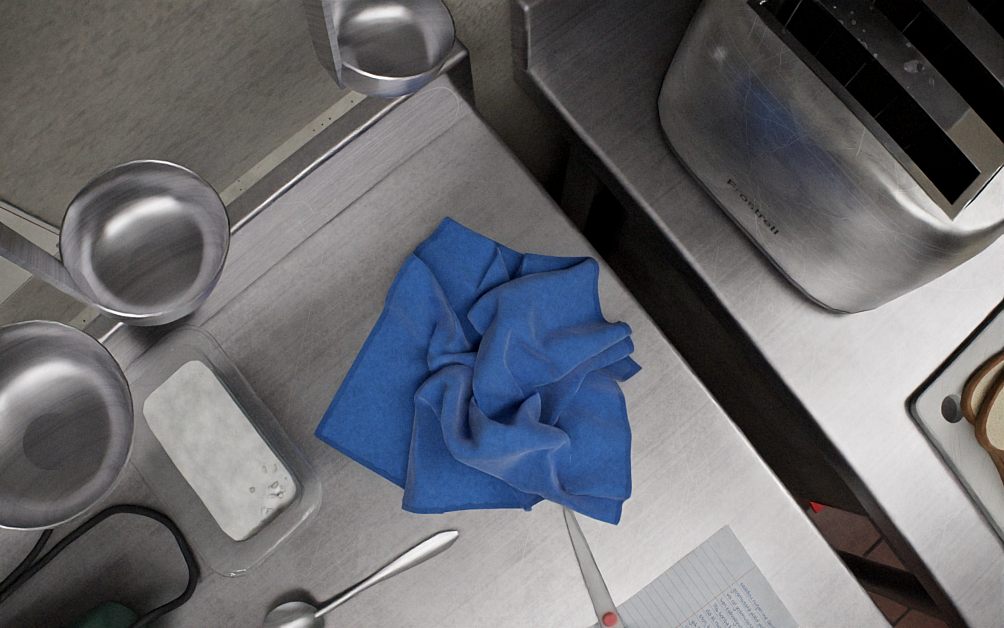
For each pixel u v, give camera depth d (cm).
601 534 58.9
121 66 34.5
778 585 58.2
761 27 44.6
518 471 57.2
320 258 62.0
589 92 64.0
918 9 45.8
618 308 61.4
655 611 57.9
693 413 60.2
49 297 46.0
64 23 29.6
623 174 63.0
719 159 56.0
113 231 26.7
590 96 64.0
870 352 60.8
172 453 55.3
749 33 44.7
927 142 45.6
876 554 146.4
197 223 27.7
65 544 58.0
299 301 61.5
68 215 24.3
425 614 58.0
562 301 59.4
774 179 51.5
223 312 61.4
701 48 49.1
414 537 58.9
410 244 62.1
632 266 127.7
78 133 36.1
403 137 58.7
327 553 58.7
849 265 51.5
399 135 57.9
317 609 57.2
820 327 61.1
